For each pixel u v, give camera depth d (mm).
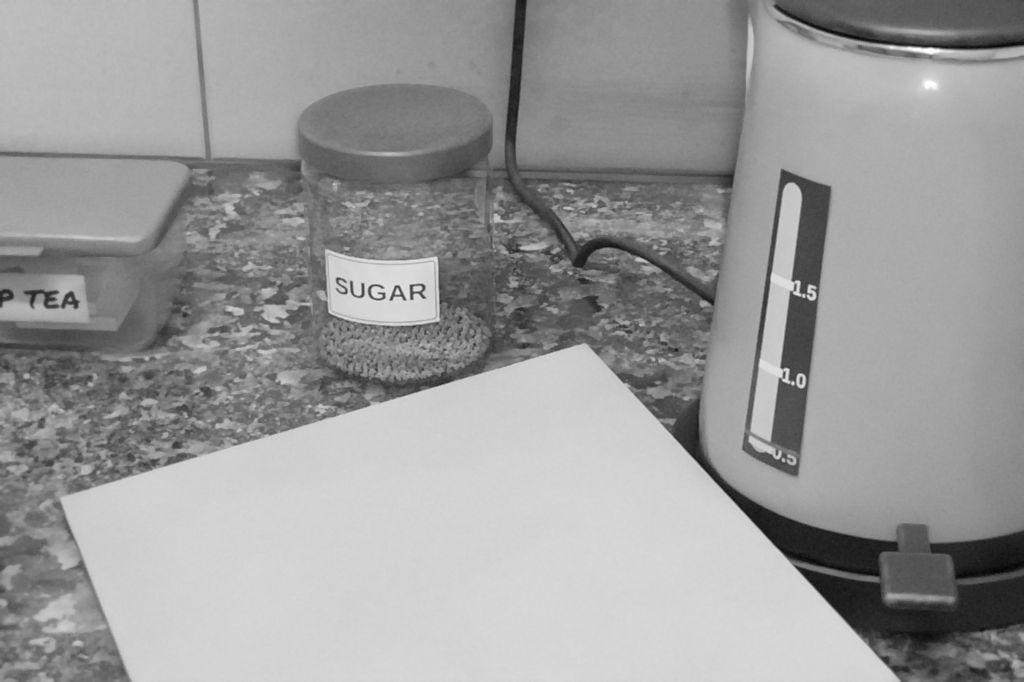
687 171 1156
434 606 764
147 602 785
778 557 767
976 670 755
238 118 1167
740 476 800
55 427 919
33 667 763
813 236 744
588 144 1154
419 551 795
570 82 1139
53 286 960
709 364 820
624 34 1124
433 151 895
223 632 764
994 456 759
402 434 868
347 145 899
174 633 767
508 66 1138
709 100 1136
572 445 847
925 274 733
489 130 921
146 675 747
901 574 737
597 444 846
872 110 719
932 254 730
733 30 1117
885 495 764
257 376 958
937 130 714
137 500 847
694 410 881
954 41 703
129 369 965
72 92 1170
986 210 725
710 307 1015
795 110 739
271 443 874
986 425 754
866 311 743
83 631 783
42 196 982
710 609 745
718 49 1123
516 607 758
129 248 943
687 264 1058
